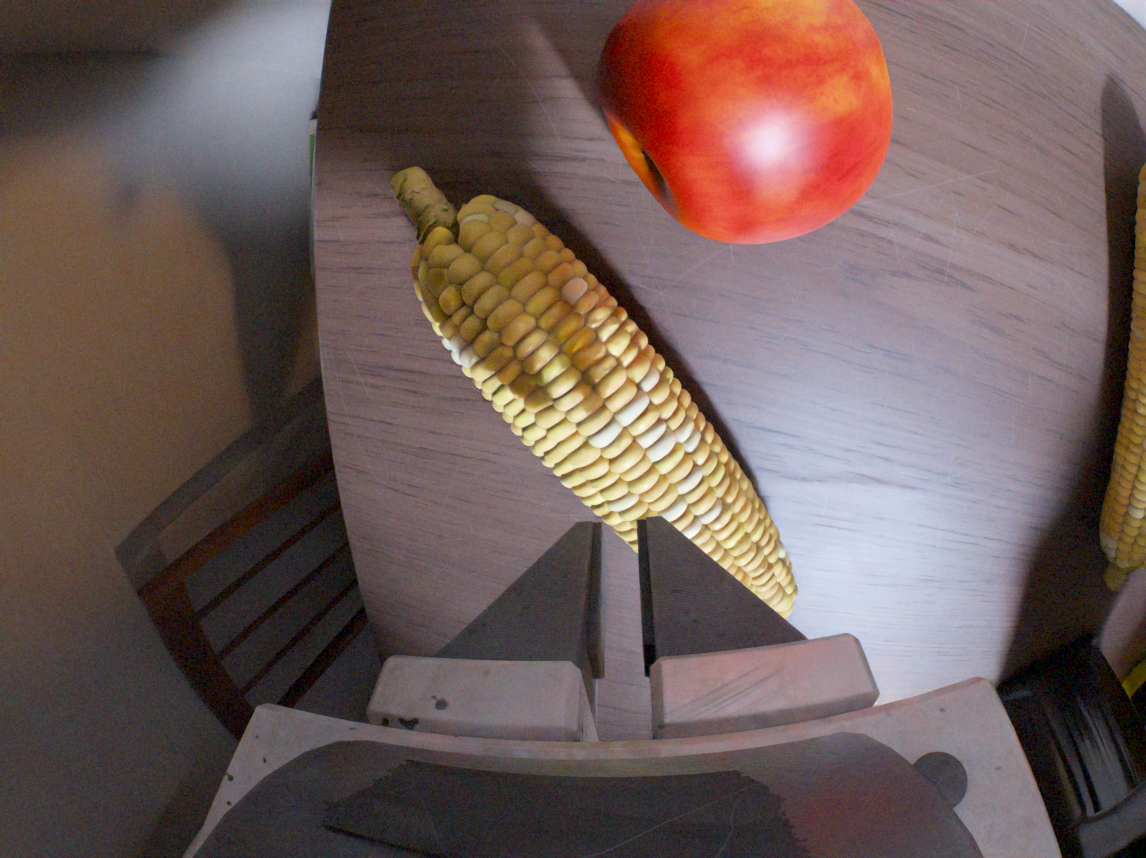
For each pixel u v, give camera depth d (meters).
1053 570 0.158
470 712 0.052
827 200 0.082
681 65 0.066
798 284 0.137
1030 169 0.099
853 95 0.064
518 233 0.114
